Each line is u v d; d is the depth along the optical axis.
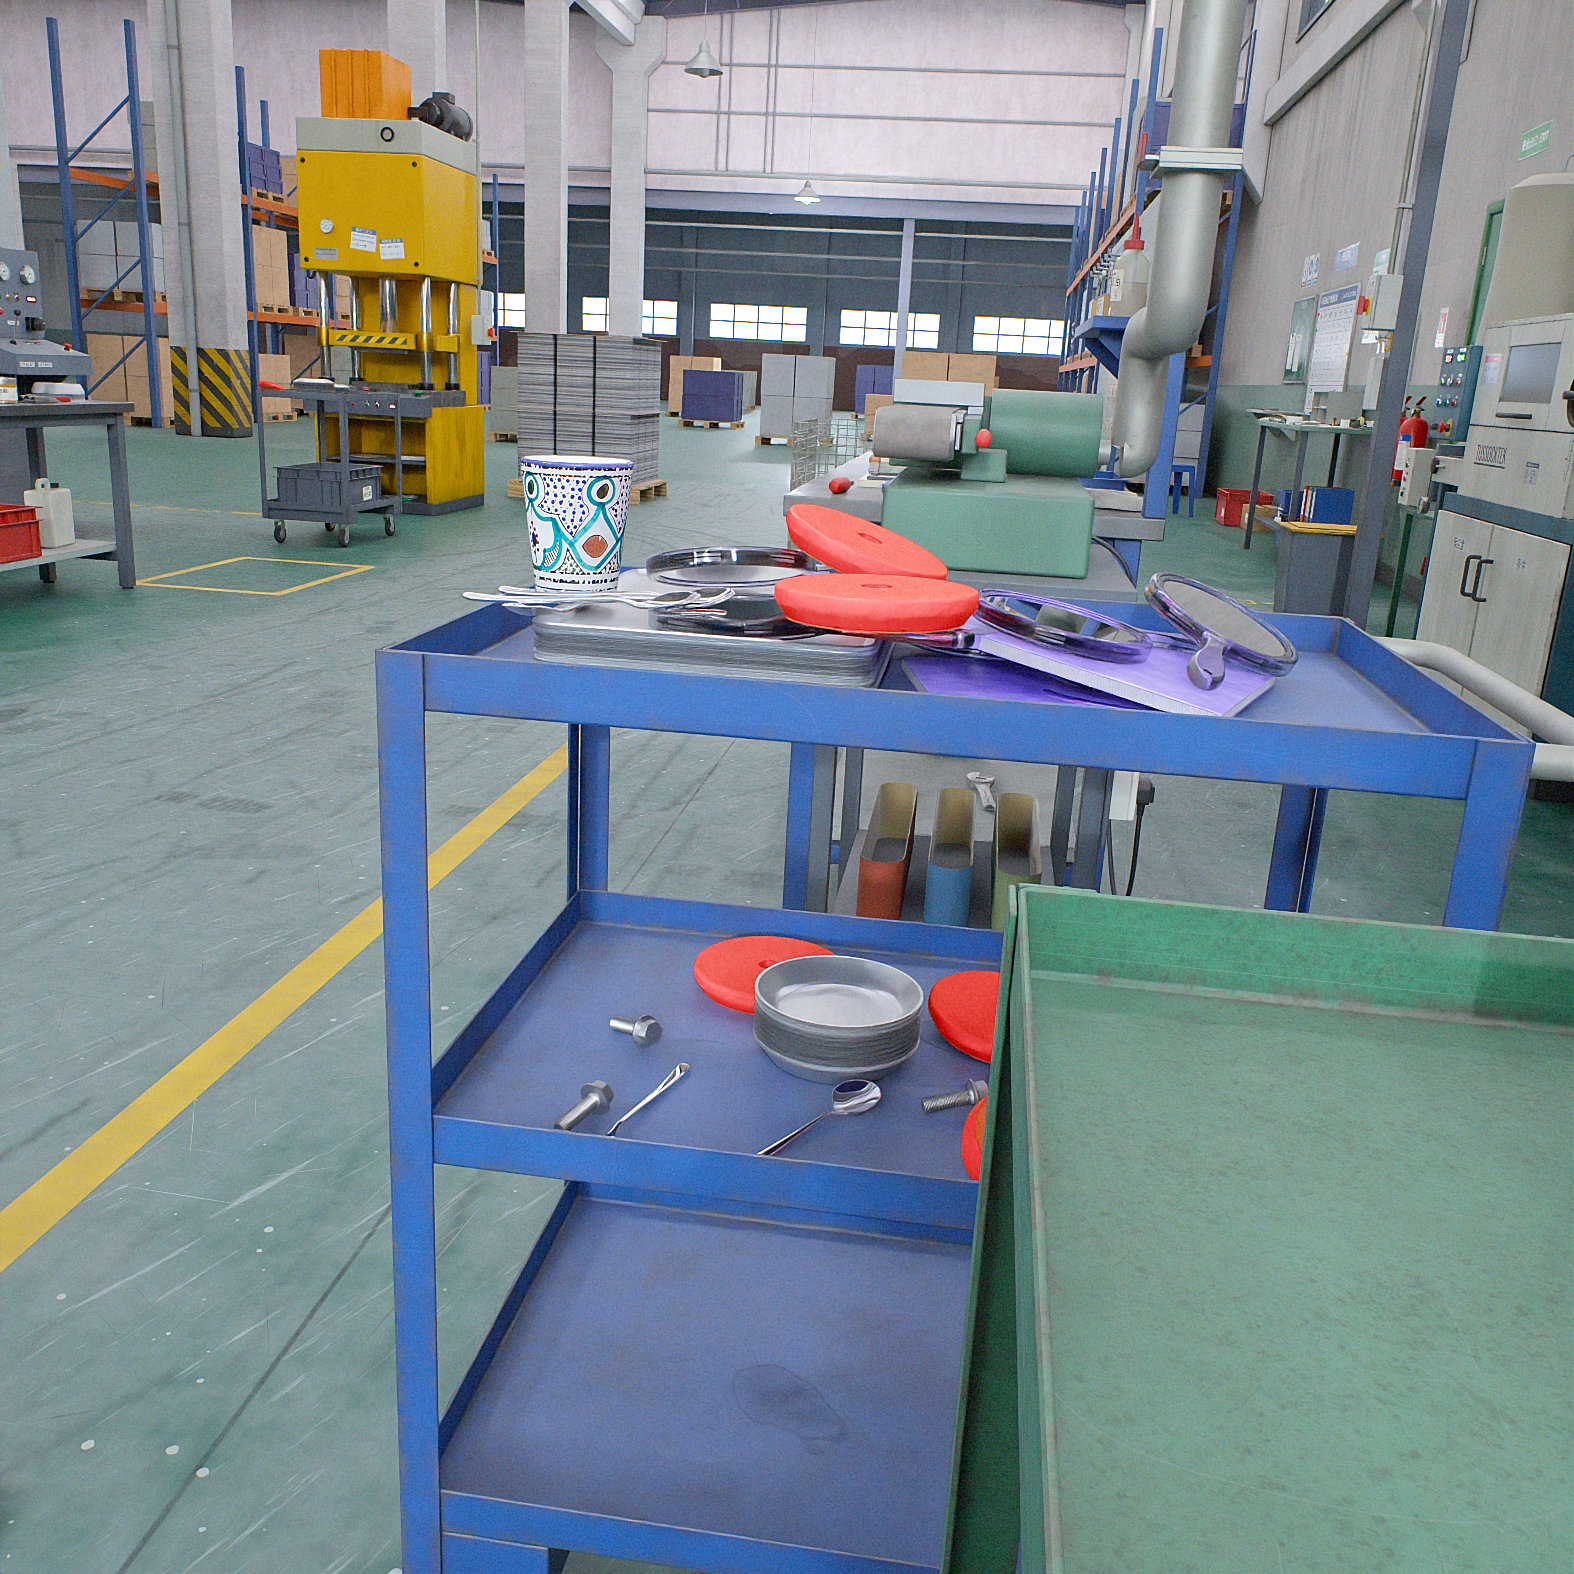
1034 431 2.166
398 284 9.942
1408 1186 0.410
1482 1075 0.481
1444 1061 0.490
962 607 0.924
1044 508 1.888
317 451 9.665
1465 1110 0.456
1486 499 4.539
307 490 7.842
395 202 9.032
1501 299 5.609
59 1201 1.803
